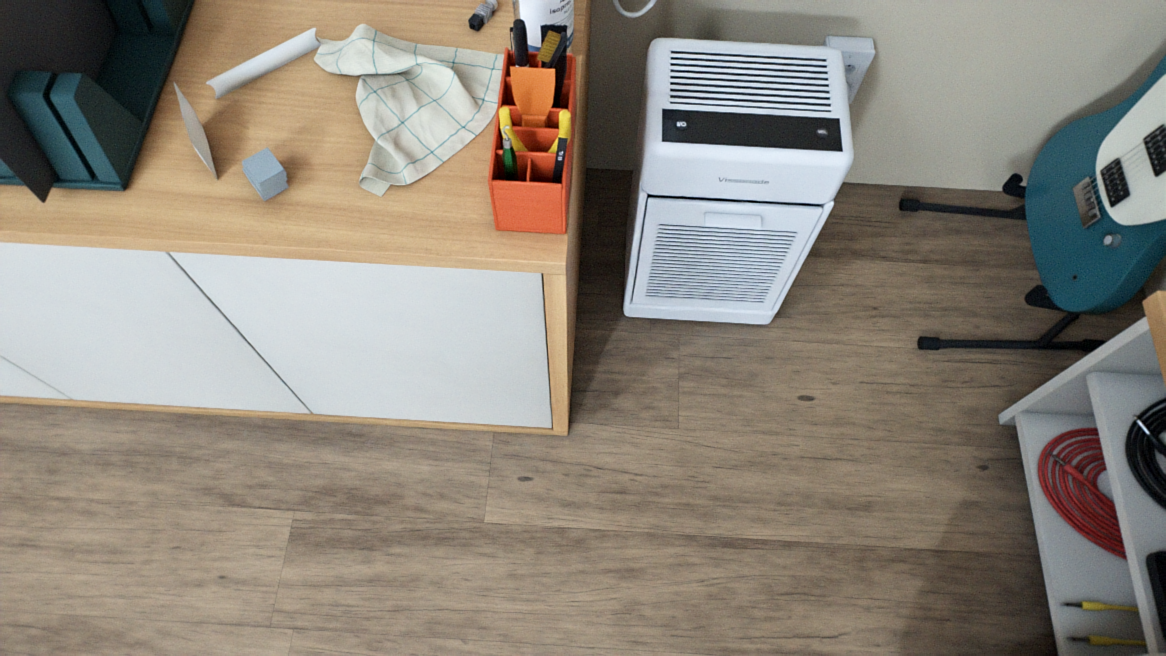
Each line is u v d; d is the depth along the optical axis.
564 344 1.008
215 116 0.895
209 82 0.883
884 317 1.462
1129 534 1.053
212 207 0.844
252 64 0.899
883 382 1.407
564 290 0.875
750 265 1.241
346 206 0.847
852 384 1.404
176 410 1.351
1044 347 1.423
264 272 0.886
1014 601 1.252
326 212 0.843
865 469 1.339
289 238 0.829
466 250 0.826
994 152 1.481
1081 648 1.160
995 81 1.318
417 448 1.343
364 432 1.354
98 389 1.286
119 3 0.900
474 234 0.835
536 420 1.302
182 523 1.284
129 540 1.272
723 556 1.275
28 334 1.090
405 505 1.302
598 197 1.565
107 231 0.829
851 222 1.549
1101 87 1.317
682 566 1.267
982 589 1.259
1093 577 1.203
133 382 1.245
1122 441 1.105
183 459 1.329
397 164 0.868
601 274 1.491
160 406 1.342
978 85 1.329
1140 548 1.043
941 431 1.370
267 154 0.820
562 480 1.324
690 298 1.351
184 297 0.956
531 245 0.830
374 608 1.233
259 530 1.281
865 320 1.459
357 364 1.122
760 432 1.364
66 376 1.238
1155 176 1.150
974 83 1.325
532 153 0.774
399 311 0.957
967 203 1.572
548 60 0.760
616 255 1.509
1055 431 1.301
